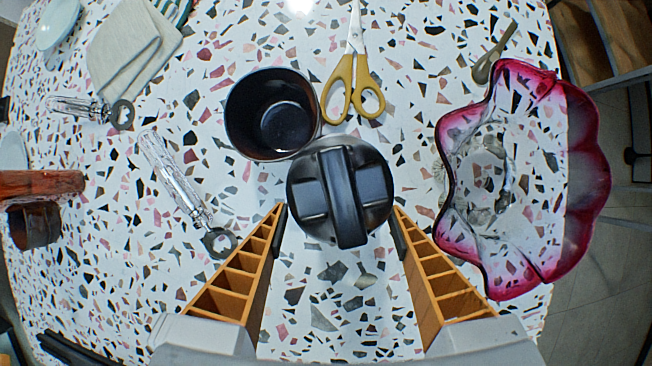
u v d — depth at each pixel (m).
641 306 0.991
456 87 0.293
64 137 0.308
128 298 0.315
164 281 0.312
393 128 0.297
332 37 0.294
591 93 0.932
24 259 0.322
